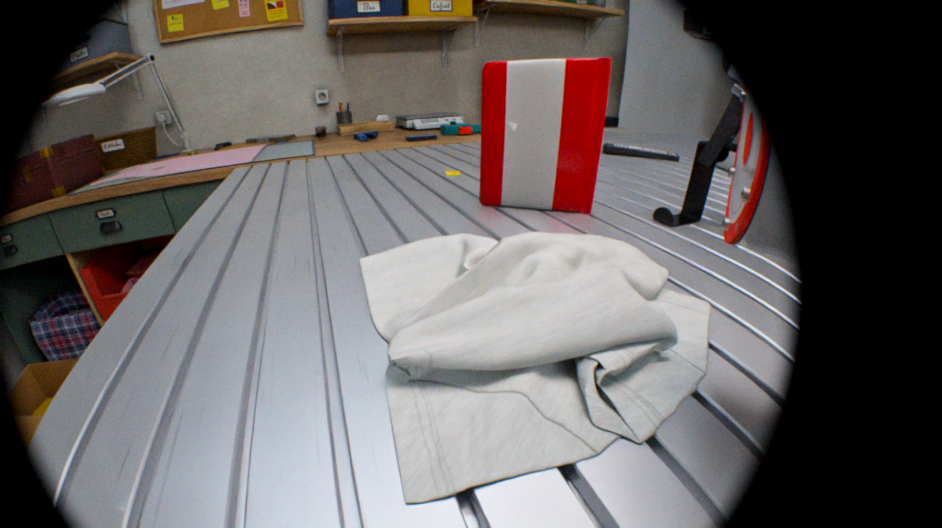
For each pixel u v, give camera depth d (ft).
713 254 1.230
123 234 3.722
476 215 1.693
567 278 0.817
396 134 5.075
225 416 0.707
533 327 0.725
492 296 0.816
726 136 1.250
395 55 5.789
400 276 1.174
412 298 1.052
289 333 0.949
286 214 1.900
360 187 2.321
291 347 0.896
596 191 1.962
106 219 3.599
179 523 0.510
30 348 4.266
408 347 0.790
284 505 0.540
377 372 0.798
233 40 5.156
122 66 4.906
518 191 1.702
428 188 2.251
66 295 4.902
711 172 1.386
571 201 1.626
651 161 2.711
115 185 3.456
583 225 1.508
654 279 0.950
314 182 2.543
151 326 1.016
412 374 0.770
